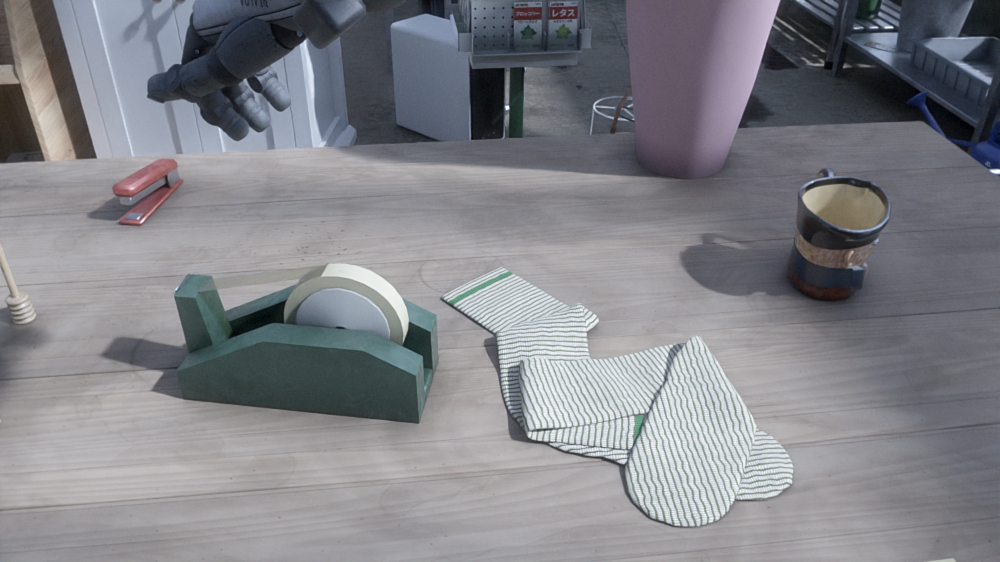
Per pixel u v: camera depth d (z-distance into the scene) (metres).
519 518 0.577
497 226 0.917
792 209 0.954
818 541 0.560
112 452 0.627
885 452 0.630
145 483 0.601
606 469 0.616
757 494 0.590
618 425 0.645
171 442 0.636
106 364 0.714
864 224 0.796
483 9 2.174
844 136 1.130
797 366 0.716
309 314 0.644
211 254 0.866
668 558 0.549
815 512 0.581
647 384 0.683
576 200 0.969
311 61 2.405
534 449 0.633
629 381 0.688
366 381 0.638
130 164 1.046
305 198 0.971
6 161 2.502
